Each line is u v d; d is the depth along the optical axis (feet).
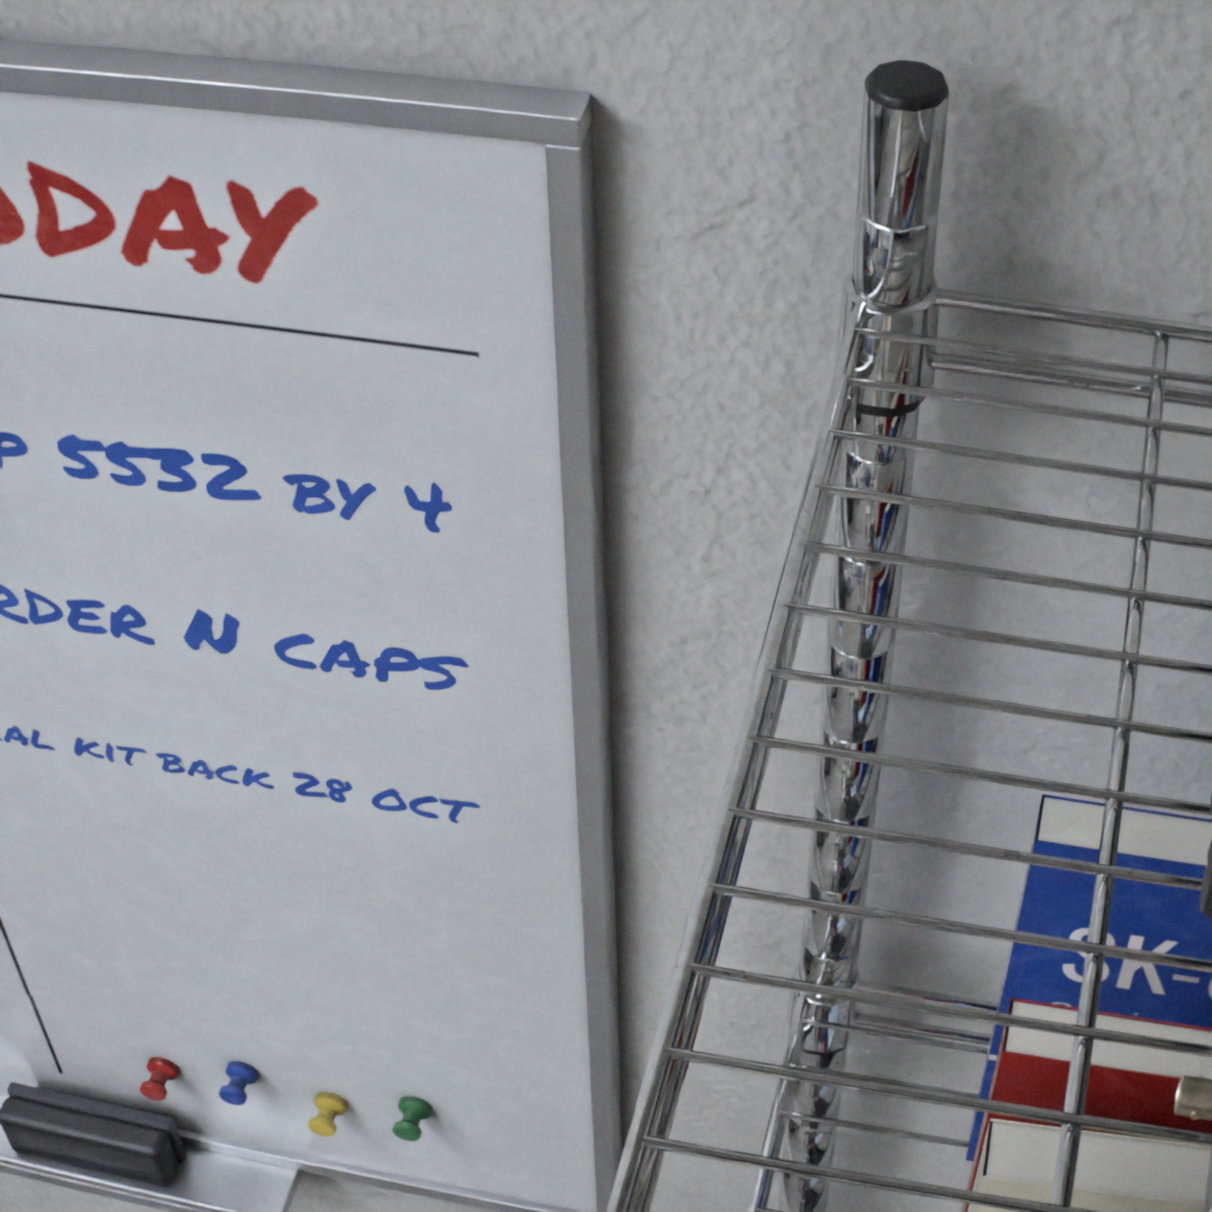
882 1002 1.727
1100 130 2.290
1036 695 2.933
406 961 3.687
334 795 3.390
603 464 2.812
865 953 3.439
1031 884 2.589
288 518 2.964
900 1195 3.961
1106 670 2.868
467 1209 4.384
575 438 2.716
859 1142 3.855
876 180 2.221
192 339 2.766
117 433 2.922
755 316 2.583
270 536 2.999
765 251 2.512
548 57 2.388
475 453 2.797
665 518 2.856
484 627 3.032
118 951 3.891
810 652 2.974
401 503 2.893
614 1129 3.910
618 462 2.804
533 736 3.177
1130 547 2.705
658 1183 4.125
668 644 3.027
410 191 2.518
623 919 3.519
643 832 3.343
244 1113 4.226
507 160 2.456
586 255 2.519
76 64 2.486
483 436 2.772
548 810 3.295
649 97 2.396
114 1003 4.032
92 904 3.796
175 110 2.508
